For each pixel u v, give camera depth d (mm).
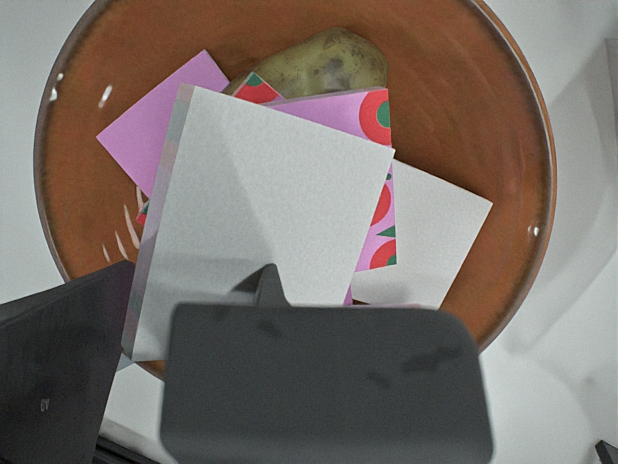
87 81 231
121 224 285
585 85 269
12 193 333
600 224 307
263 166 130
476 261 269
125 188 279
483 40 204
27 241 350
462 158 254
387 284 255
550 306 338
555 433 395
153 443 438
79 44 214
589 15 250
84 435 111
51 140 239
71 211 264
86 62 223
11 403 81
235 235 133
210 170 120
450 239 251
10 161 322
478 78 221
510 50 199
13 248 354
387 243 203
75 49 215
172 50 239
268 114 124
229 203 127
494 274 262
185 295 130
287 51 208
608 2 245
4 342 80
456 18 203
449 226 248
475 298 271
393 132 269
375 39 233
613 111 273
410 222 244
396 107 258
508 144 232
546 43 261
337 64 199
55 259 266
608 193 297
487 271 265
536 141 219
